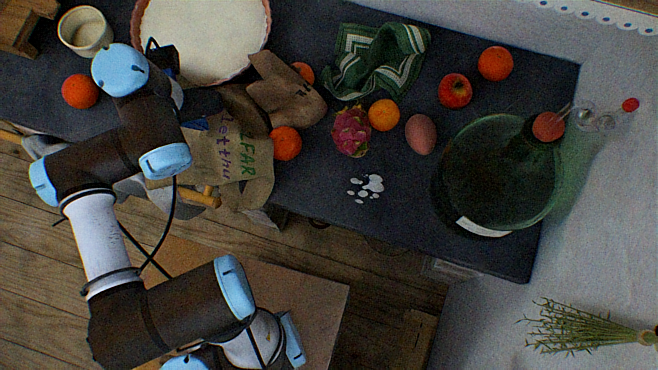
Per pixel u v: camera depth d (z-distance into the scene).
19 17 0.976
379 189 0.955
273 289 0.949
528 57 1.014
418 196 0.950
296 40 1.036
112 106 1.010
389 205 0.948
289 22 1.047
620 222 0.644
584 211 0.770
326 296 0.944
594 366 0.598
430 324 1.538
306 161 0.973
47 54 1.042
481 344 1.110
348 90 0.974
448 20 1.016
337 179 0.962
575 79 1.002
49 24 1.059
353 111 0.929
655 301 0.517
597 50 0.941
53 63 1.037
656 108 0.641
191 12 1.016
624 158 0.689
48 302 1.751
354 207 0.948
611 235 0.658
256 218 1.661
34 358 1.707
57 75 1.030
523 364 0.823
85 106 0.977
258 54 0.944
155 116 0.604
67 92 0.960
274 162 0.974
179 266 0.964
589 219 0.742
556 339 0.666
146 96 0.607
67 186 0.583
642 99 0.688
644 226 0.582
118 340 0.527
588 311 0.656
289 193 0.958
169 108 0.625
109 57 0.595
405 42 0.974
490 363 1.000
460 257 0.921
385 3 1.028
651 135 0.632
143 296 0.549
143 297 0.548
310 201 0.953
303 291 0.947
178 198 1.073
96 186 0.593
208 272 0.548
